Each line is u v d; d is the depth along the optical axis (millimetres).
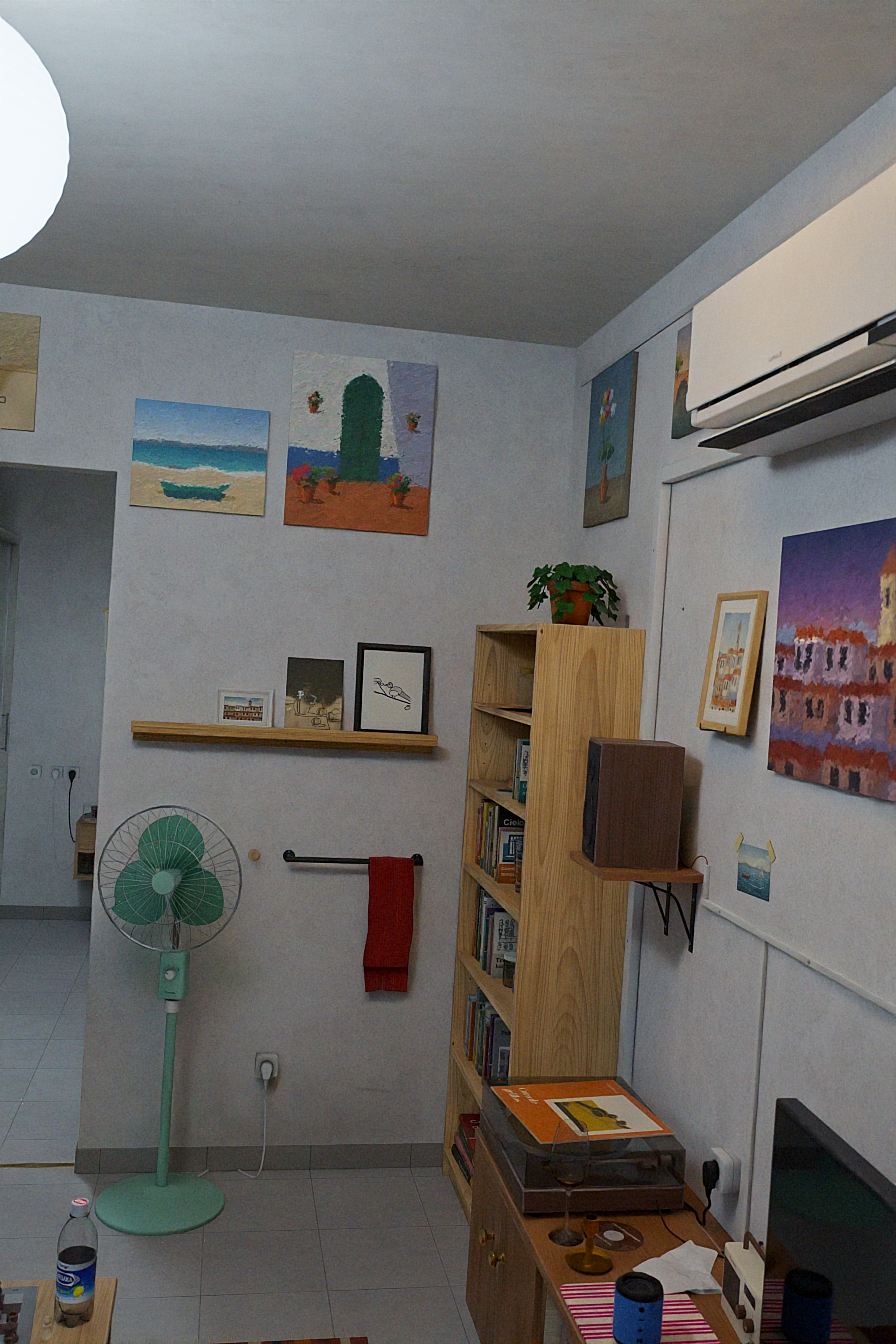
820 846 2160
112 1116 3743
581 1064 3132
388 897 3806
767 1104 2303
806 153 2349
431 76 2129
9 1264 3177
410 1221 3554
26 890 6858
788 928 2262
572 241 2932
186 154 2547
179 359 3712
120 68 2174
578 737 3103
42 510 6812
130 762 3721
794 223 2413
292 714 3781
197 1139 3794
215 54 2099
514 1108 2651
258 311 3745
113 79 2219
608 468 3475
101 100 2311
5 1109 4180
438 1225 3540
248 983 3809
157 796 3739
